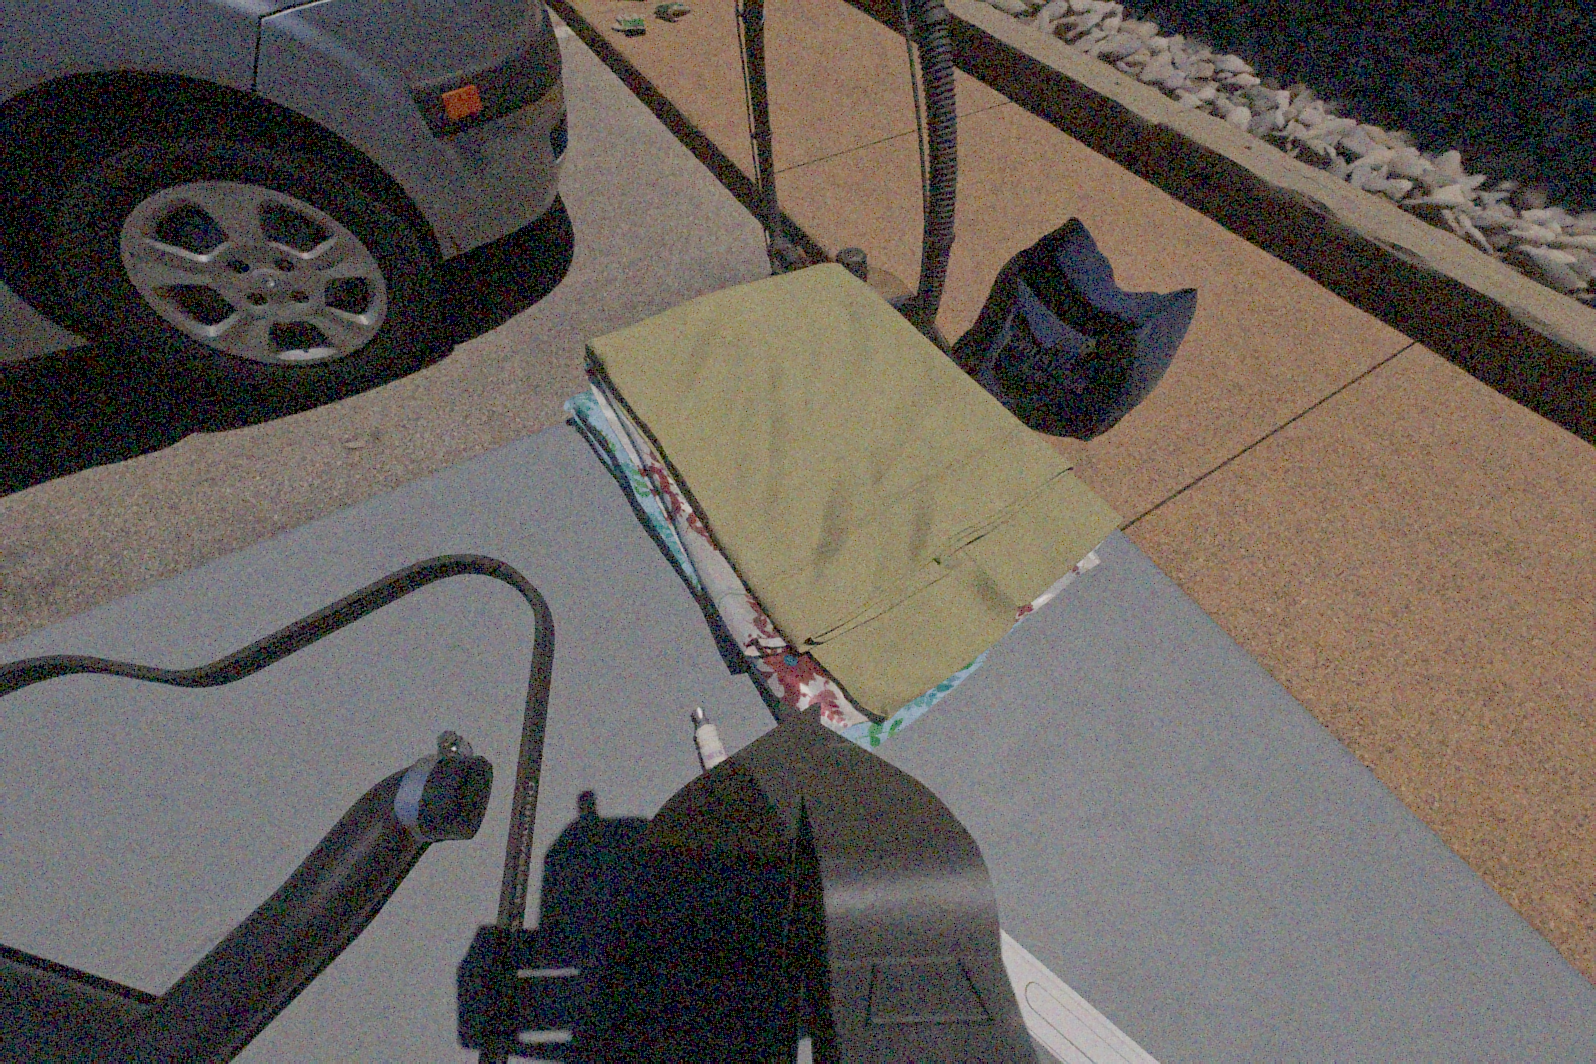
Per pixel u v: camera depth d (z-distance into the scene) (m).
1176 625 0.322
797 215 1.649
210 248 1.062
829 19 2.409
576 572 0.333
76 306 1.021
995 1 2.134
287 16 0.906
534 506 0.356
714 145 1.875
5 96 0.806
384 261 1.212
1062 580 0.326
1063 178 1.778
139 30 0.829
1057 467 0.342
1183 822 0.270
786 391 0.366
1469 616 1.023
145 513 1.201
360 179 1.104
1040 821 0.269
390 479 1.258
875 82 2.105
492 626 0.315
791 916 0.093
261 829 0.262
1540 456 1.222
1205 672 0.308
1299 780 0.281
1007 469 0.345
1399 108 1.741
